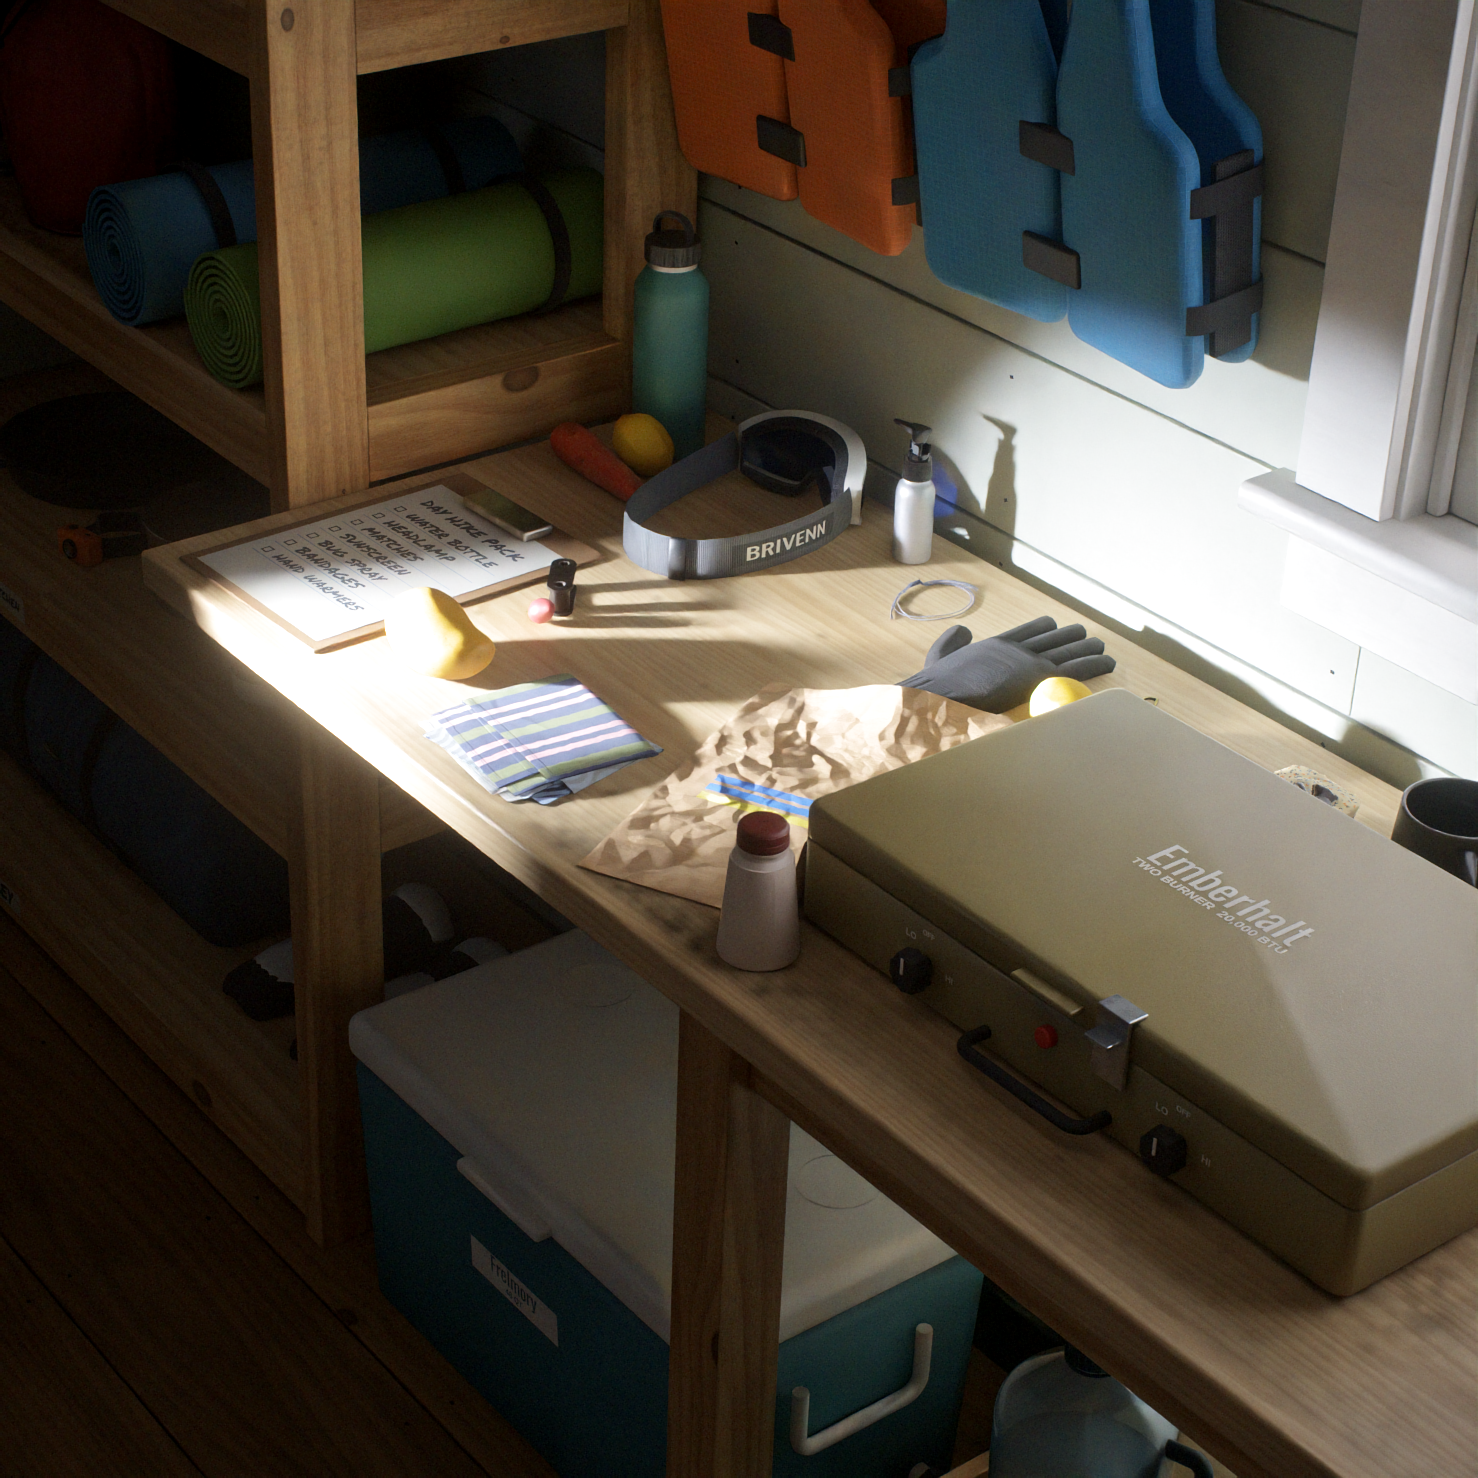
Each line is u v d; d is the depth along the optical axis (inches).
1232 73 92.64
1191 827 83.96
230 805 122.17
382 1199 121.51
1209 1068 73.87
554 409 115.87
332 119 104.08
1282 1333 71.46
